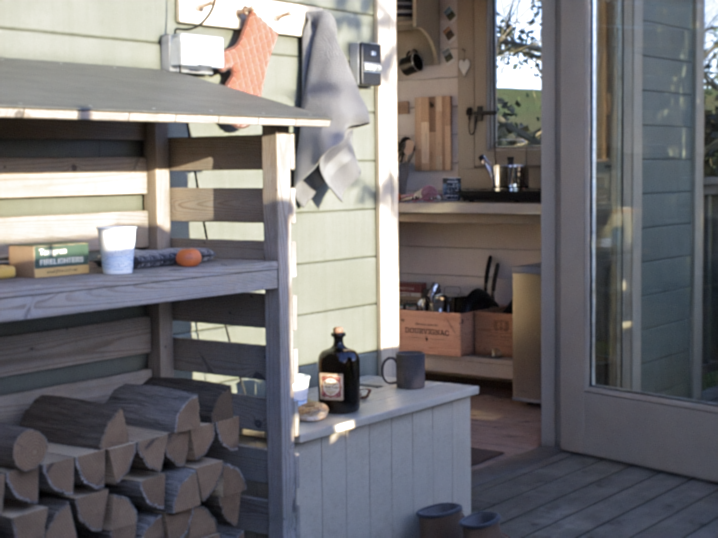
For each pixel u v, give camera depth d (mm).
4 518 2418
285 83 3500
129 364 3079
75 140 2920
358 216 3788
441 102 6493
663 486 4290
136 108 2405
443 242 6578
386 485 3318
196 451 2815
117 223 3004
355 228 3779
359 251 3799
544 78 4798
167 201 3090
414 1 6321
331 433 3088
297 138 3549
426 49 6541
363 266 3816
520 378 5700
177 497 2746
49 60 2852
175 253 2770
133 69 2990
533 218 5750
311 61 3492
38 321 2856
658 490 4238
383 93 3836
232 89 2997
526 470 4539
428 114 6544
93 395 2965
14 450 2403
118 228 2517
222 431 2883
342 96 3450
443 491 3537
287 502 2905
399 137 6693
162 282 2571
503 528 3812
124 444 2644
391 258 3901
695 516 3920
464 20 6391
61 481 2506
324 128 3441
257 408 2978
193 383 2935
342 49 3696
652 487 4278
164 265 2755
